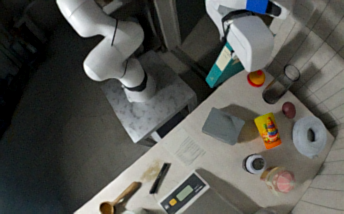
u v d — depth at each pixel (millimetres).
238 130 531
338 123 574
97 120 1546
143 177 530
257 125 552
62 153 1391
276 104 622
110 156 1390
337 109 542
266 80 670
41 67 1974
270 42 211
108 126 1516
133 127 722
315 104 658
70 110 1608
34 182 1199
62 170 1308
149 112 749
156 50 1880
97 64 426
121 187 513
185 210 433
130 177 530
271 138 506
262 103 627
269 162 530
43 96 1721
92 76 440
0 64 1424
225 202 439
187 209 435
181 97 774
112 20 427
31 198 1085
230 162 542
